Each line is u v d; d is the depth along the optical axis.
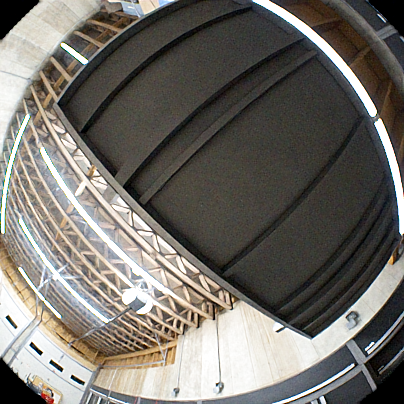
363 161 0.548
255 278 0.661
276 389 0.509
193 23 0.436
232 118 0.511
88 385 1.513
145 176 0.580
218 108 0.531
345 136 0.531
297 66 0.442
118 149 0.561
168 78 0.506
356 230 0.597
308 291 0.688
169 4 0.344
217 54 0.481
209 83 0.449
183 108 0.468
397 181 0.550
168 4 0.344
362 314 0.778
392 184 0.509
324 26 0.441
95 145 0.556
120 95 0.516
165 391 1.310
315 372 0.452
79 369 1.959
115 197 0.536
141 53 0.474
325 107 0.510
